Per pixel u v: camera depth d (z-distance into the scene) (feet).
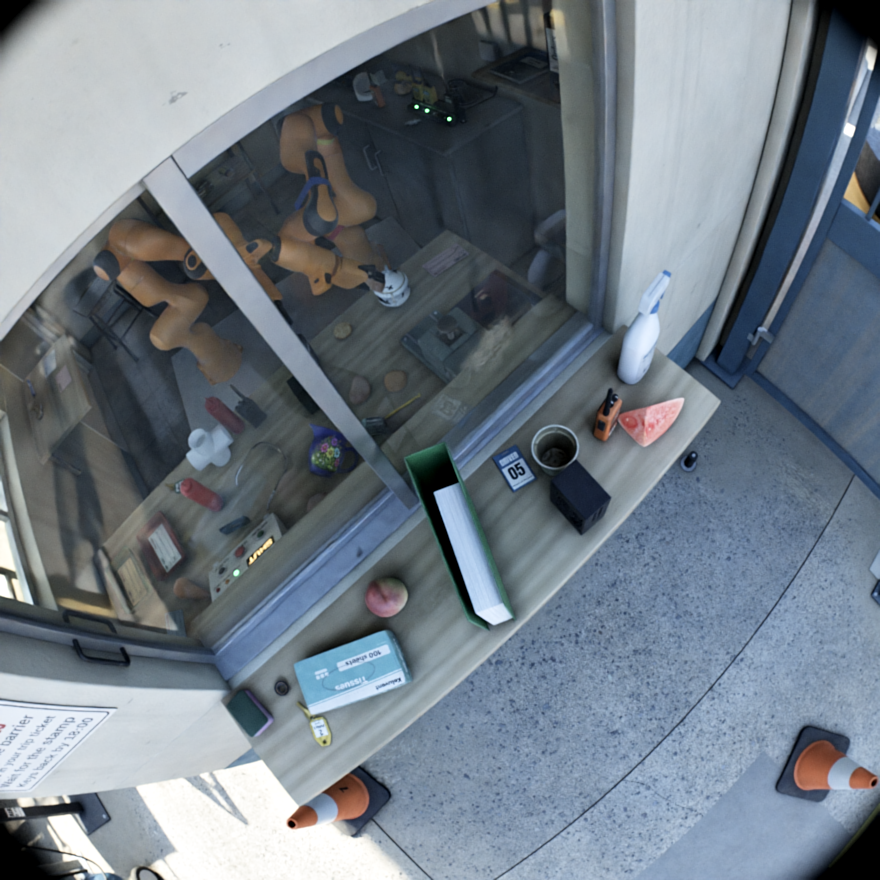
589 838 4.882
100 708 2.204
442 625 3.293
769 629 5.466
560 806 5.167
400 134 6.242
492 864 4.962
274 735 3.158
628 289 3.511
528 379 3.735
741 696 5.211
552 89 4.327
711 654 5.554
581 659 5.936
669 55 1.927
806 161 3.519
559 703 5.760
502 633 3.195
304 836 5.496
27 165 0.735
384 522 3.635
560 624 6.177
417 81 6.009
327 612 3.475
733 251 5.180
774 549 5.870
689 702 5.371
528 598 3.254
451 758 5.716
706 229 3.959
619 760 5.271
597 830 4.910
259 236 10.326
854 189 4.320
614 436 3.575
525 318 4.112
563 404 3.754
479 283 5.351
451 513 2.579
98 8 0.605
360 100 6.836
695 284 4.776
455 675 3.138
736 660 5.430
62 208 0.867
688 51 1.994
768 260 4.888
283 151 4.236
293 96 1.193
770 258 4.840
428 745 5.841
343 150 8.133
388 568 3.525
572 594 6.301
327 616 3.463
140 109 0.850
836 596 5.345
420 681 3.163
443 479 3.116
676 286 4.326
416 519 3.626
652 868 4.467
